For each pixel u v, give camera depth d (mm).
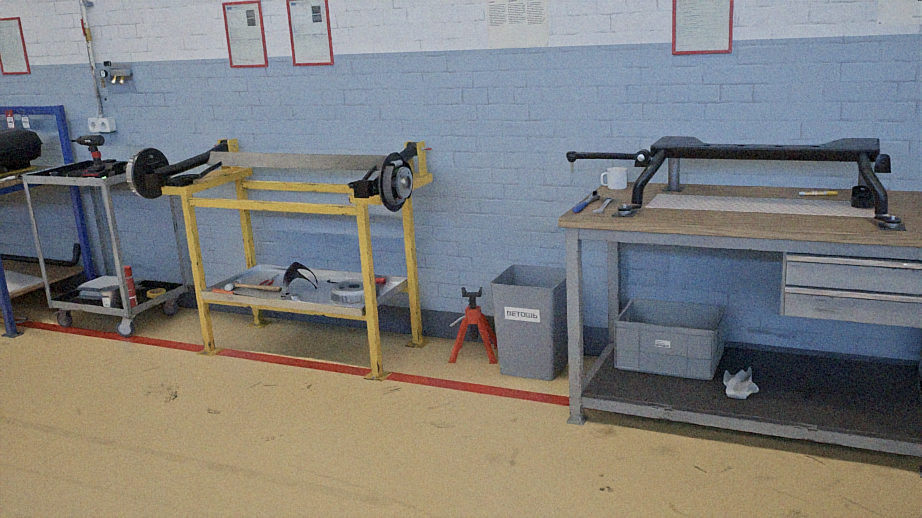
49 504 3117
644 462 3156
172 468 3315
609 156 3291
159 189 4288
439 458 3270
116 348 4576
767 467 3074
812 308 2953
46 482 3269
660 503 2897
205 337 4405
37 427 3724
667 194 3488
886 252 2807
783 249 2942
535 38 3788
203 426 3641
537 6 3744
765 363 3588
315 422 3616
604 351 3854
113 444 3533
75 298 4987
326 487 3118
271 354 4368
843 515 2772
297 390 3933
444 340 4414
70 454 3472
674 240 3092
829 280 2903
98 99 4948
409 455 3305
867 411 3139
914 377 3382
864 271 2849
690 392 3370
